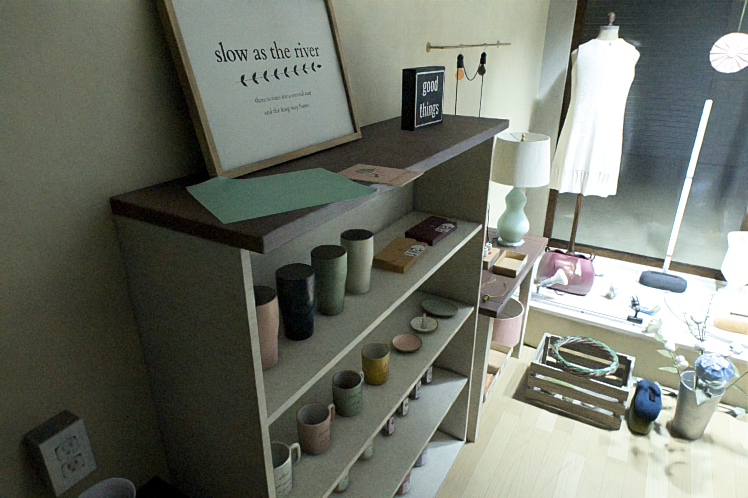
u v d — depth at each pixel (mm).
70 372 856
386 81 1583
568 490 2093
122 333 930
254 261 1189
